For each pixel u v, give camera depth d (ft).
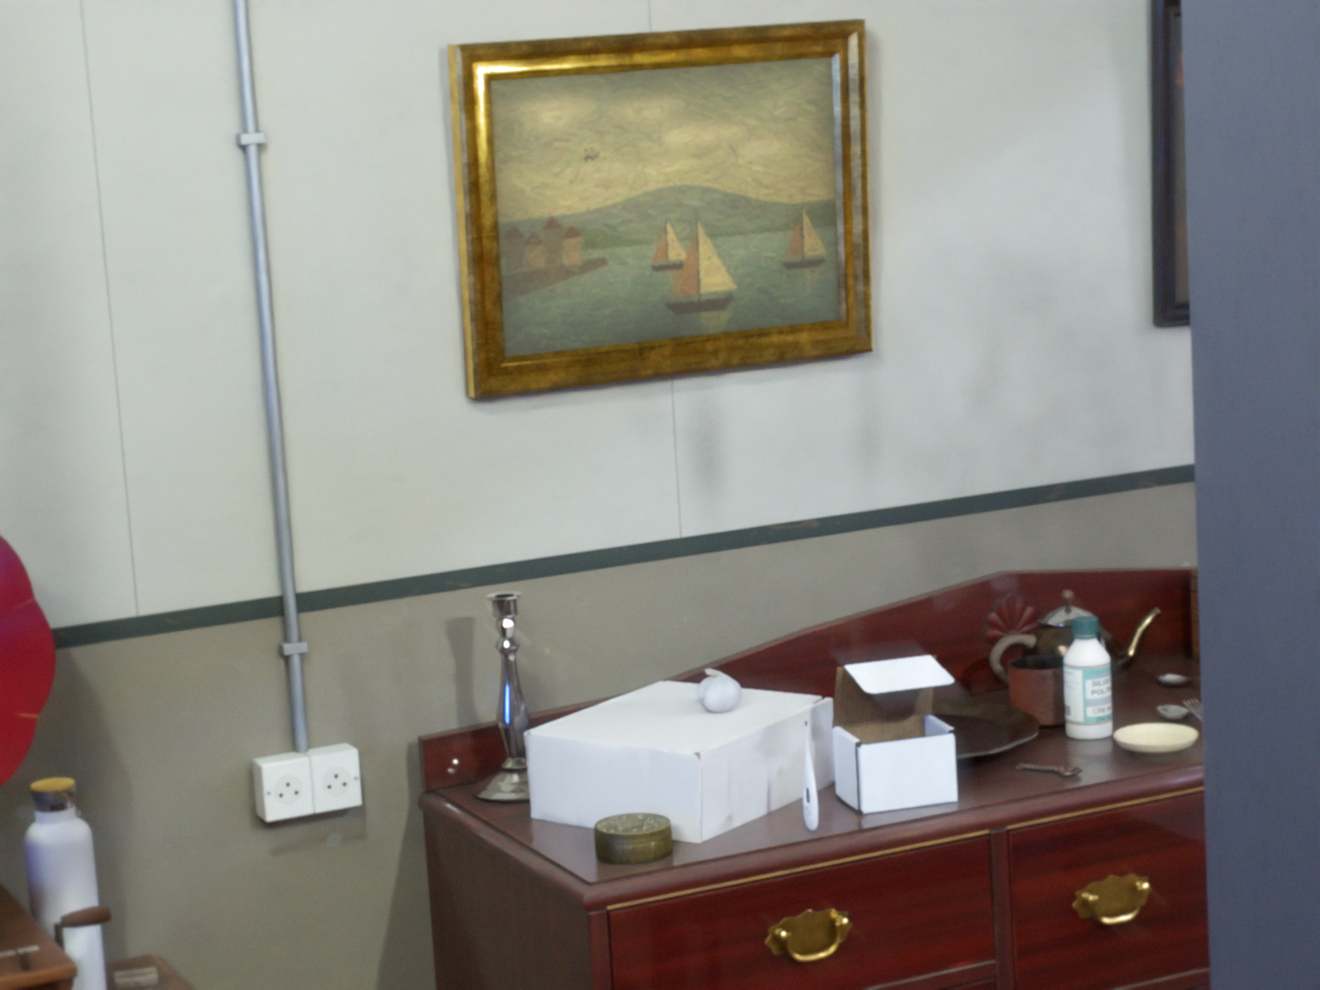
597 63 11.349
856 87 11.848
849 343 12.032
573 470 11.663
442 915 11.408
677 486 11.877
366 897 11.500
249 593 11.137
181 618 11.028
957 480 12.453
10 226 10.570
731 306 11.801
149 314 10.833
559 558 11.680
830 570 12.232
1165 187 12.613
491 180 11.228
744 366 11.843
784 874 10.352
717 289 11.760
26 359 10.655
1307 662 5.864
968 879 10.681
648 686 11.501
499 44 11.138
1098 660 11.523
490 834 10.813
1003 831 10.722
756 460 12.018
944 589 12.342
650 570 11.865
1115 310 12.695
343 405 11.207
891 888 10.541
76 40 10.590
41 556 10.770
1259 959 6.143
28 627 9.379
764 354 11.863
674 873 10.173
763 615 12.120
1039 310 12.526
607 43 11.327
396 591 11.393
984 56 12.250
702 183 11.650
